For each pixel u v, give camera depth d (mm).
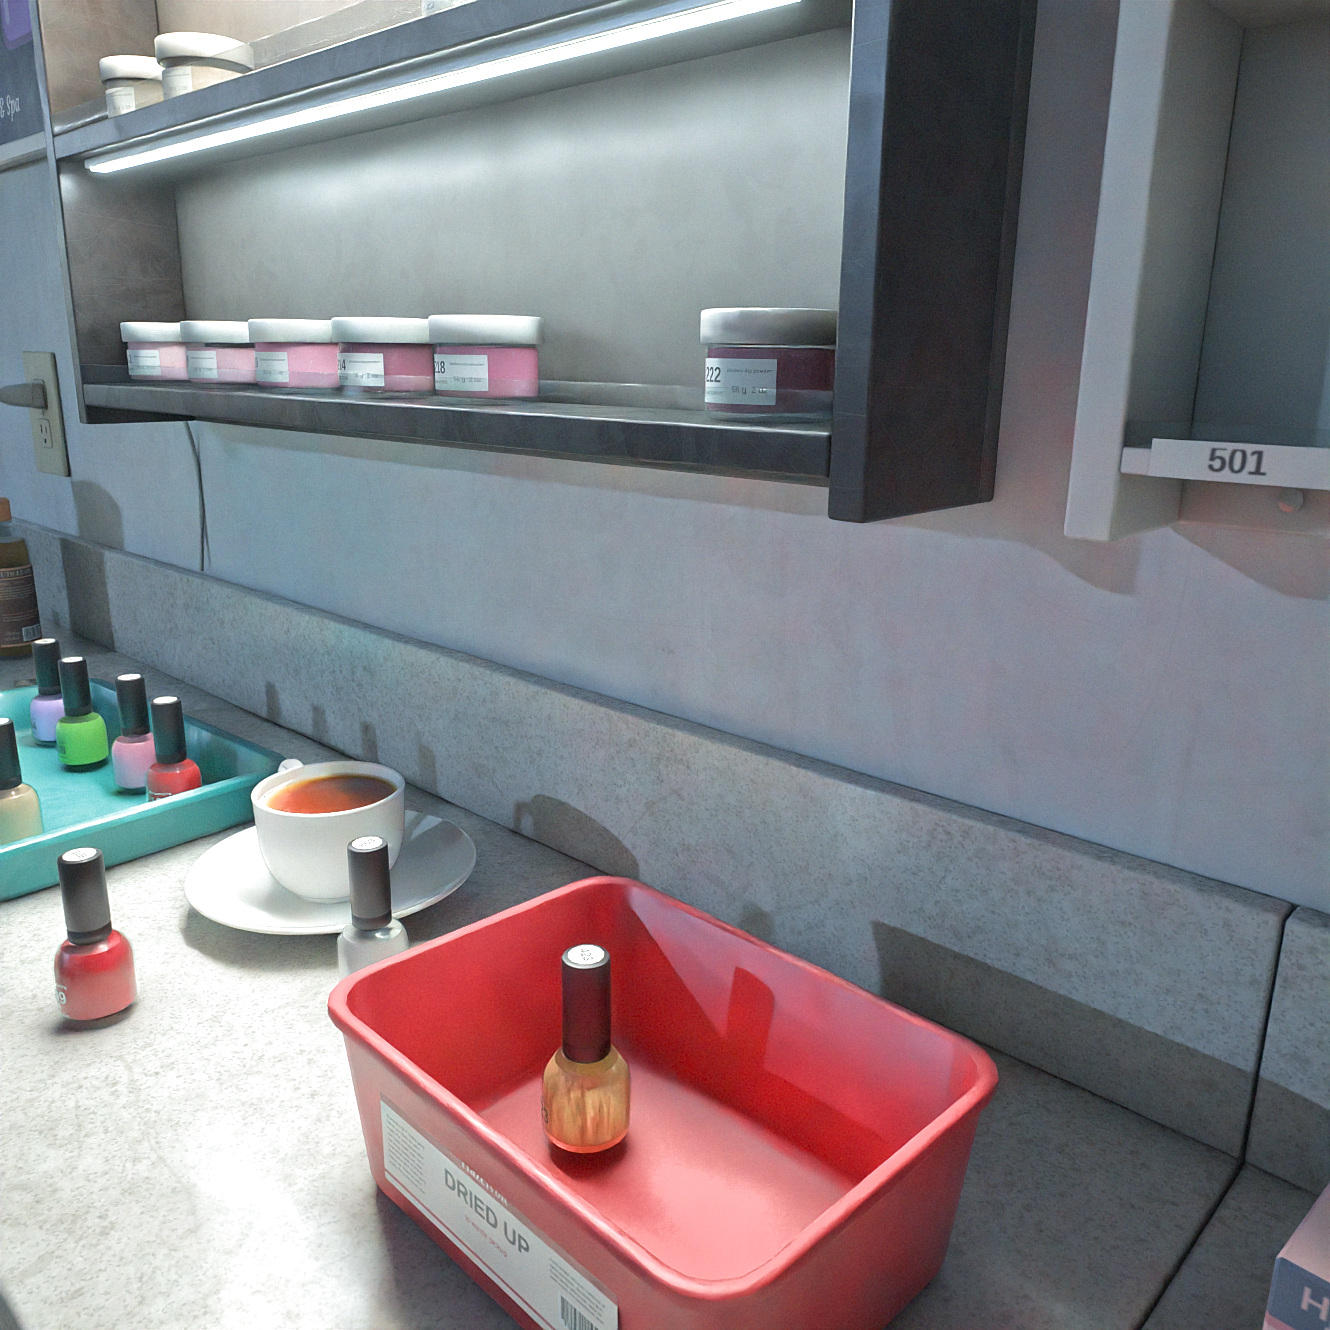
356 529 780
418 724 738
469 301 631
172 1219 377
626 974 464
